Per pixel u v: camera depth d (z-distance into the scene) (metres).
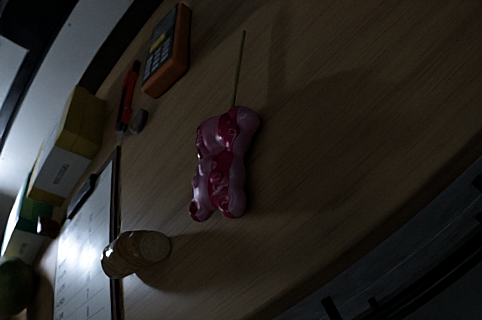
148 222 0.282
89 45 0.574
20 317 0.554
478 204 0.243
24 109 0.604
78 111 0.491
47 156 0.460
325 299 0.236
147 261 0.226
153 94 0.371
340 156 0.166
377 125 0.156
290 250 0.165
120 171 0.381
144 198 0.306
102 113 0.546
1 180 0.695
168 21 0.405
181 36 0.368
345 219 0.150
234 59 0.287
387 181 0.141
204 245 0.215
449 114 0.129
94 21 0.545
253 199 0.200
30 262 0.600
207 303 0.191
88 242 0.363
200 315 0.191
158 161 0.314
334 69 0.193
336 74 0.190
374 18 0.184
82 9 0.520
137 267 0.235
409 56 0.156
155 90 0.365
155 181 0.302
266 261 0.173
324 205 0.161
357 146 0.161
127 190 0.343
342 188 0.158
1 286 0.431
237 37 0.301
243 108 0.213
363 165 0.154
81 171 0.506
